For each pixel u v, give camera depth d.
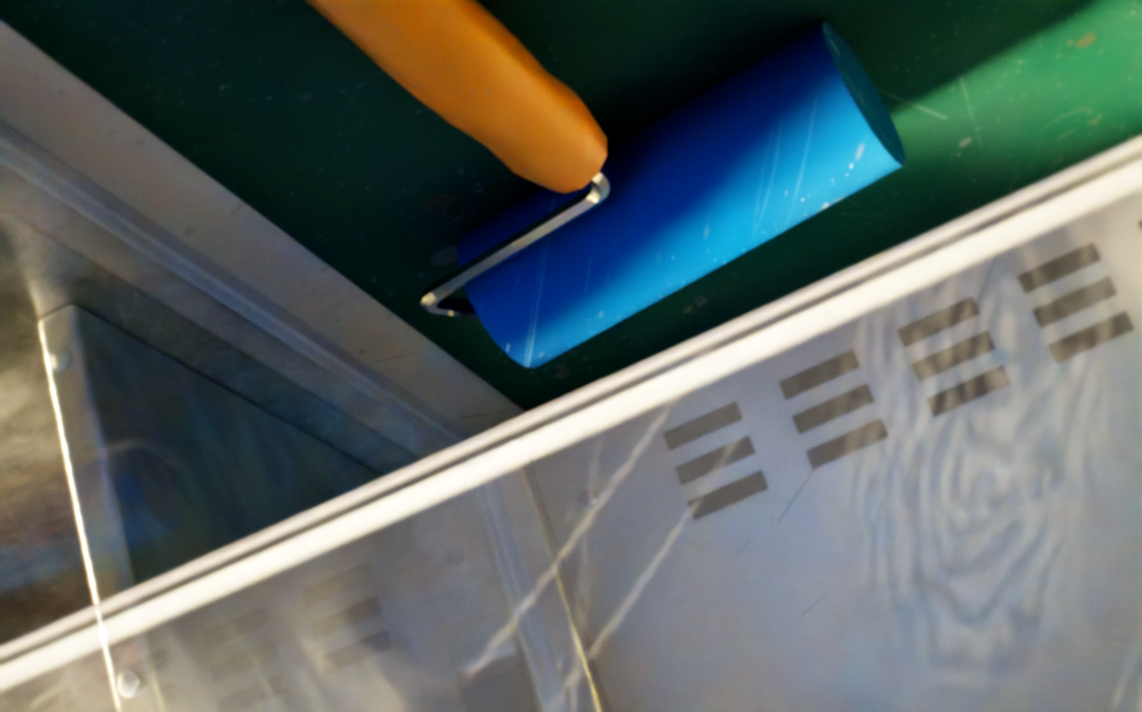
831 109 0.401
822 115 0.402
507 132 0.359
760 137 0.407
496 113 0.354
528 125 0.361
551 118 0.364
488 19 0.347
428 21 0.333
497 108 0.353
